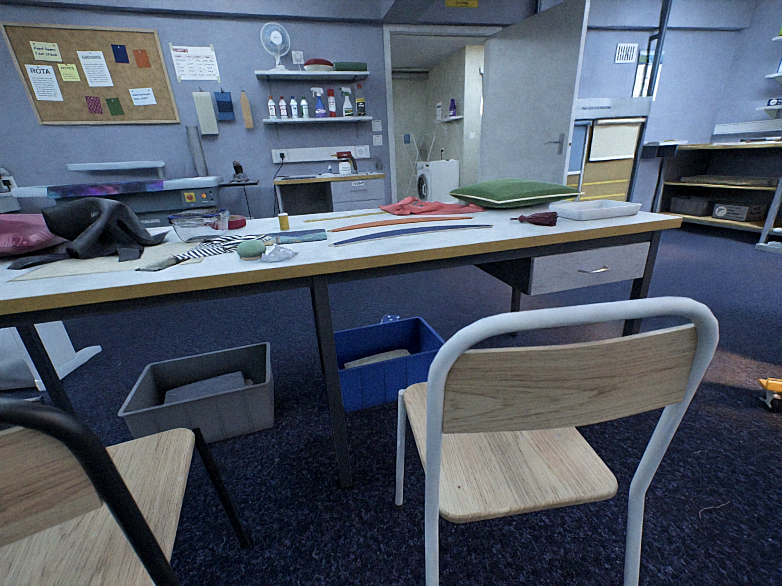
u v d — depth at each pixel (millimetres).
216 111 2909
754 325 2071
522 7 3197
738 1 3743
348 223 1338
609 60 3663
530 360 433
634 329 1297
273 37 2674
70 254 998
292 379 1786
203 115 2854
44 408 343
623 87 3805
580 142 3740
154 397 1537
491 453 715
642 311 421
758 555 956
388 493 1165
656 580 909
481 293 2718
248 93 2926
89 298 764
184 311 2676
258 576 958
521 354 430
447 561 967
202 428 1377
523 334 2096
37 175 2749
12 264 945
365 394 1524
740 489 1129
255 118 2996
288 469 1274
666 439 552
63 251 1111
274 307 2662
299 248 1008
